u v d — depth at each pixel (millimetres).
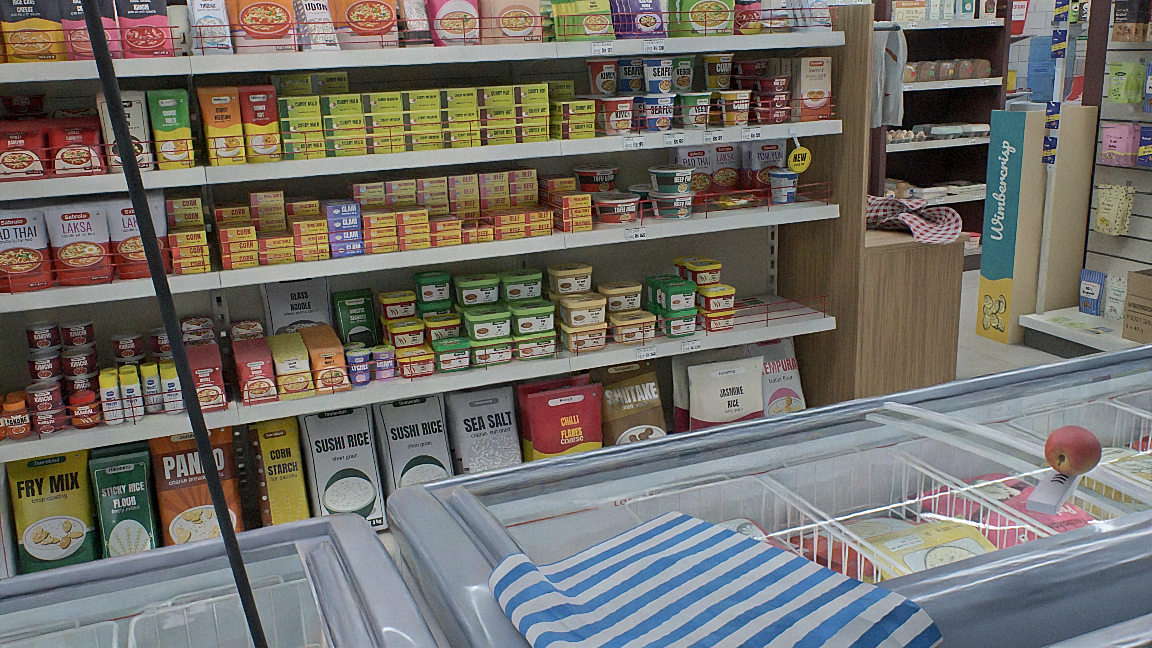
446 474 2842
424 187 2732
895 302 3162
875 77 3004
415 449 2823
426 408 2875
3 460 2355
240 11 2360
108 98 567
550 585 1044
